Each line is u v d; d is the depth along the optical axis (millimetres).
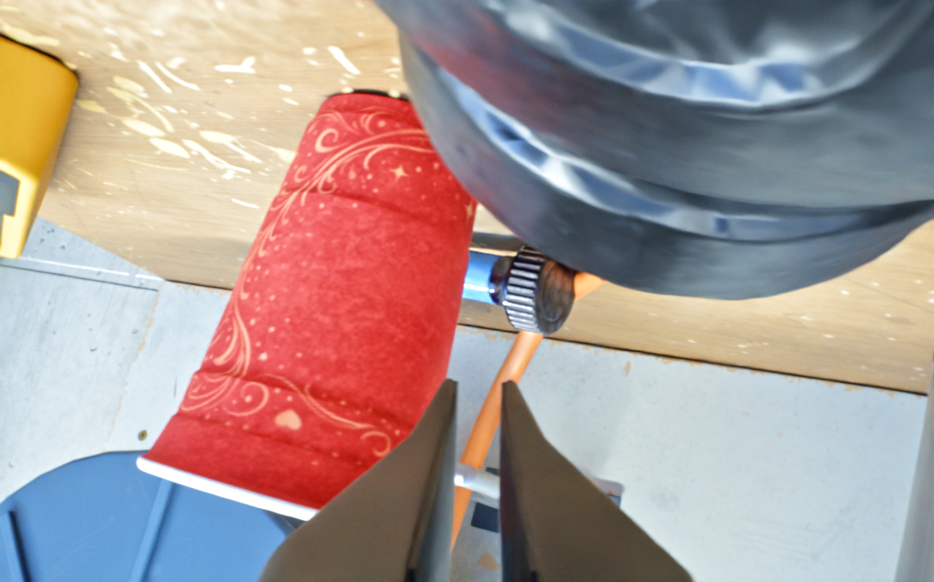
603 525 139
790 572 390
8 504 416
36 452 646
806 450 403
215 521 361
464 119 87
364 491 148
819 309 325
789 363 402
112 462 395
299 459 219
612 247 91
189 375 576
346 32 225
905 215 83
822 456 399
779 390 416
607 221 86
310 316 231
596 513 143
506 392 188
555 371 468
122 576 373
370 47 229
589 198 84
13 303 709
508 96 70
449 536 180
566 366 466
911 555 266
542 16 56
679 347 427
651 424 437
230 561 352
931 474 269
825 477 396
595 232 89
